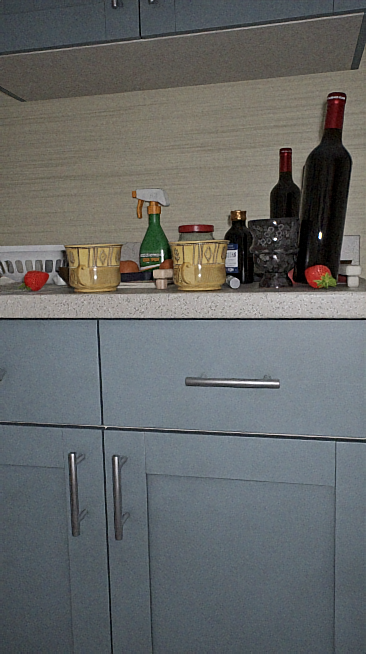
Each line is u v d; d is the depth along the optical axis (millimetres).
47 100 1450
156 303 799
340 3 974
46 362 876
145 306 804
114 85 1342
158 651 910
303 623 847
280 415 803
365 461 785
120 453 869
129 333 838
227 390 816
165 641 905
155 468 859
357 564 808
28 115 1468
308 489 817
